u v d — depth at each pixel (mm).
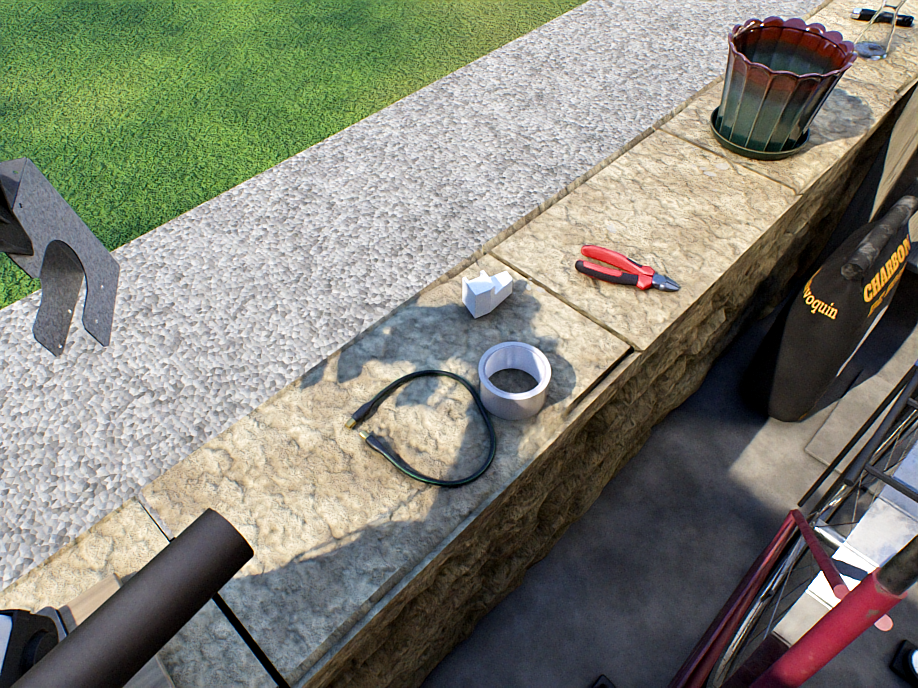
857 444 1487
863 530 690
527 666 1210
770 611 1267
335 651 676
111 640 256
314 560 735
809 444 1489
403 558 735
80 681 248
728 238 1071
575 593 1293
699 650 890
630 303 980
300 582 719
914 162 2189
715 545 1352
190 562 277
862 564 683
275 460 817
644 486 1439
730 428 1532
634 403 1205
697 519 1389
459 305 981
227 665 666
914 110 1330
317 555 738
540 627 1254
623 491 1432
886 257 1260
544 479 986
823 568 650
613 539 1363
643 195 1146
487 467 800
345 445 829
